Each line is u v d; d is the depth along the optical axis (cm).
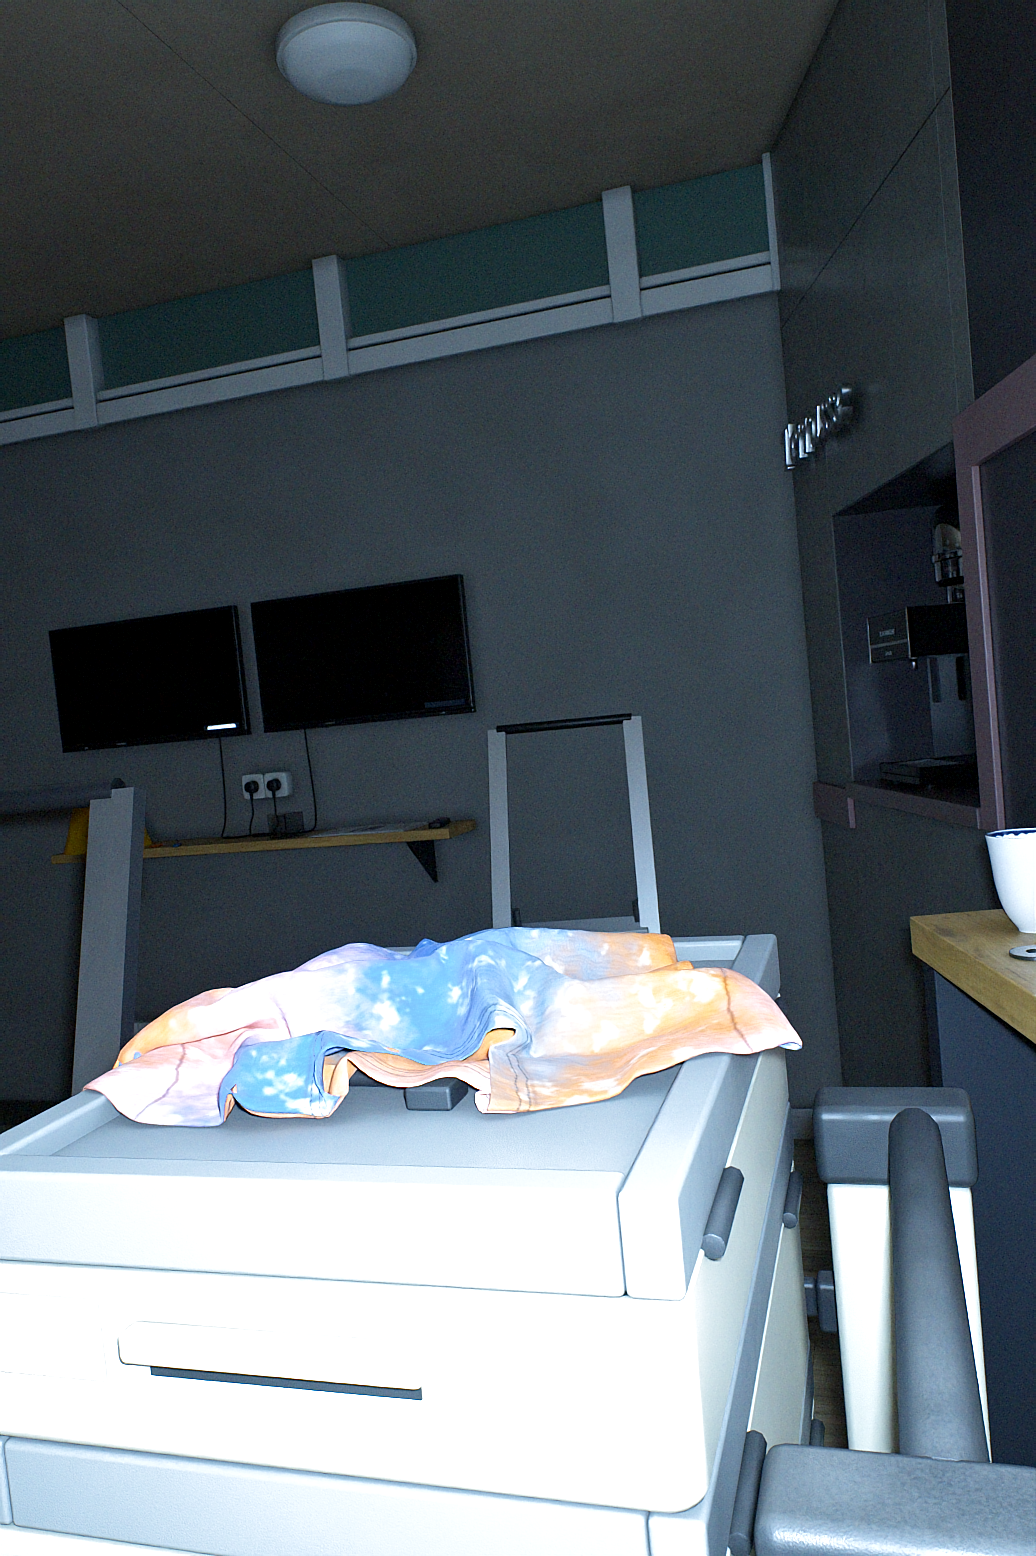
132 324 382.8
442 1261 39.2
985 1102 117.2
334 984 58.0
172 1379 42.9
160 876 393.8
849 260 256.2
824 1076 333.0
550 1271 38.1
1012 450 183.8
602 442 336.8
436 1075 50.4
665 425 331.1
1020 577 185.4
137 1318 43.1
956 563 254.7
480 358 345.6
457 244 347.9
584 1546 38.5
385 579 360.5
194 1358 41.1
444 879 362.9
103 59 242.4
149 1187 42.5
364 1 231.5
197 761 385.8
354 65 239.0
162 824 391.8
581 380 337.2
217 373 369.5
